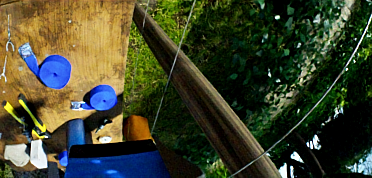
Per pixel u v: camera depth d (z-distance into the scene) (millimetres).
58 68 240
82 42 256
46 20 186
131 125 1780
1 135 249
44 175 880
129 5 251
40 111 299
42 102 287
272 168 215
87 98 356
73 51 257
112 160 131
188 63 400
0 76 175
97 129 437
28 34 178
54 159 461
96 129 457
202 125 314
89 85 334
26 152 328
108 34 273
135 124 1781
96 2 217
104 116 434
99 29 256
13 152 292
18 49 175
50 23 194
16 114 248
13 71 196
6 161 314
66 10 197
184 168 102
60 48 237
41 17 176
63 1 183
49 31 202
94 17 235
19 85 223
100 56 298
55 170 446
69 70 259
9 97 218
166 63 428
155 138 149
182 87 365
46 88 272
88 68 302
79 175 101
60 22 205
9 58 175
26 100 251
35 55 212
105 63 316
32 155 302
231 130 268
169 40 492
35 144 331
